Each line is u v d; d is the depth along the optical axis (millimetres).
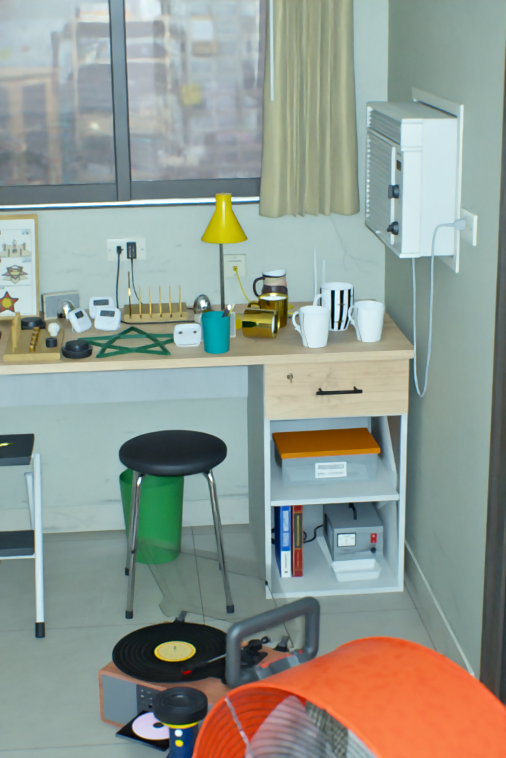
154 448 3677
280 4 3761
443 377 3400
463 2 3039
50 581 3929
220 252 3832
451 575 3397
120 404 4179
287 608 2074
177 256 4060
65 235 4009
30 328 3773
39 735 3122
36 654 3502
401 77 3761
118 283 4067
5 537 3669
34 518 3666
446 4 3200
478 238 3000
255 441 3939
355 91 3967
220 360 3533
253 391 3938
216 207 3663
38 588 3599
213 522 4317
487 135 2887
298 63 3877
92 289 4065
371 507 4086
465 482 3212
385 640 2030
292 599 3796
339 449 3814
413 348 3589
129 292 3885
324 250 4099
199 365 3532
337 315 3748
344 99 3878
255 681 2053
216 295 4108
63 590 3870
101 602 3792
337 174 3983
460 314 3196
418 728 1796
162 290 4087
